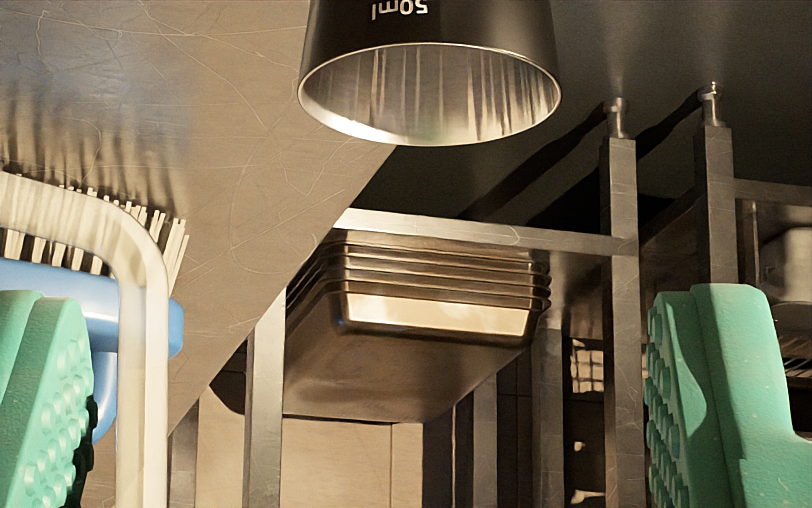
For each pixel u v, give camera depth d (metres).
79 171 0.583
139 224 0.609
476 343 2.616
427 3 0.293
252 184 0.592
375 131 0.327
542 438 3.135
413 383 2.811
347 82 0.325
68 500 0.189
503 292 2.611
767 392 0.175
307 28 0.308
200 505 3.049
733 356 0.178
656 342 0.187
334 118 0.322
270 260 0.661
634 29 2.491
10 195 0.581
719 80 2.641
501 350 2.642
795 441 0.168
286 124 0.547
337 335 2.587
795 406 2.784
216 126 0.548
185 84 0.521
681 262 2.867
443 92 0.331
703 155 2.624
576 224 3.198
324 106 0.320
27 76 0.517
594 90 2.677
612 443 2.555
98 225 0.597
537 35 0.300
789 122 2.778
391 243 2.579
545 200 3.092
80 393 0.191
